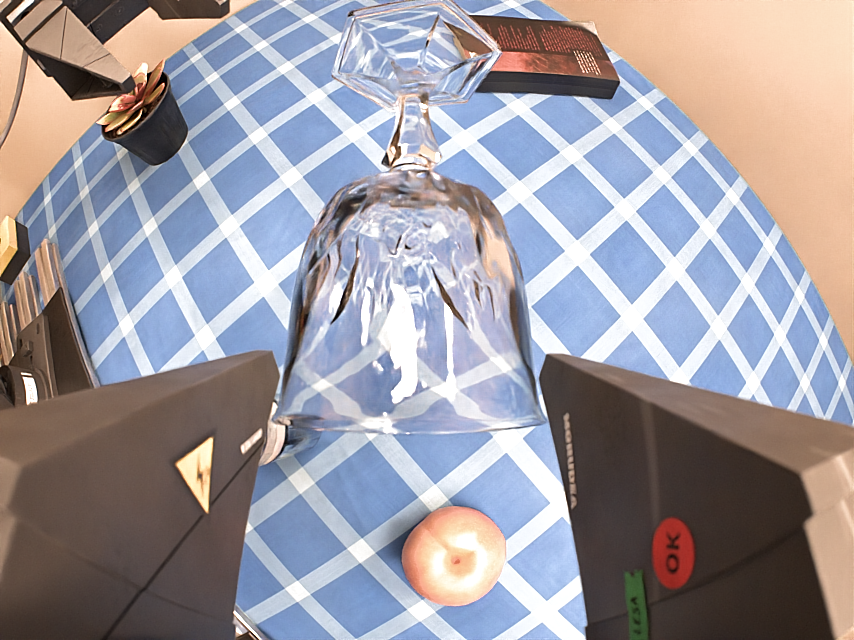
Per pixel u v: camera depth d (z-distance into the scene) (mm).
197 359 345
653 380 74
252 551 306
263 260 365
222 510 70
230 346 348
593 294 358
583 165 388
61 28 82
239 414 85
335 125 398
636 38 386
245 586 297
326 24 441
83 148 410
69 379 301
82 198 389
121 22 136
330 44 430
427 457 328
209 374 74
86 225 379
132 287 360
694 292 359
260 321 353
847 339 337
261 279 361
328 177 384
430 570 239
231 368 82
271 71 421
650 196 382
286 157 390
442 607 297
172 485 53
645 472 57
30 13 70
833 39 157
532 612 294
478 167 386
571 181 383
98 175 396
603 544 67
